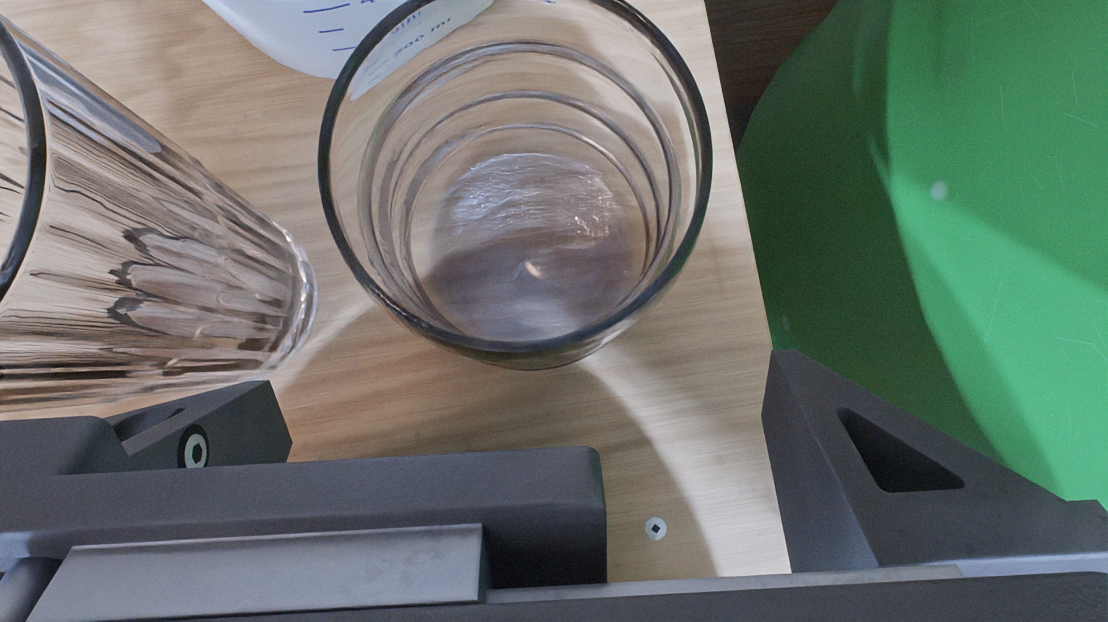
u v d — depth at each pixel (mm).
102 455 79
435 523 67
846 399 112
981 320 252
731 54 920
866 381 357
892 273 299
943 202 257
